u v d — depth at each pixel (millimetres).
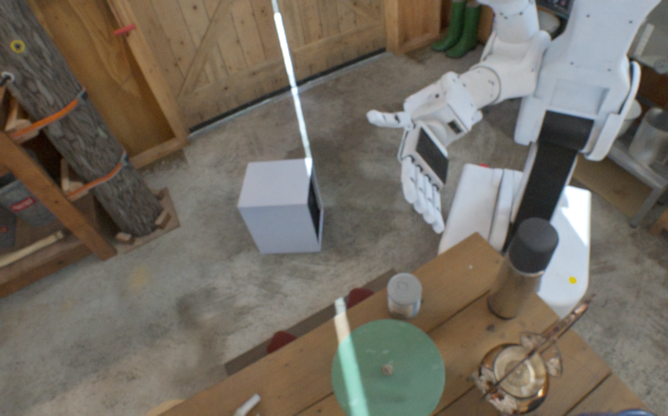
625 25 625
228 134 2480
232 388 745
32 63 1251
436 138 592
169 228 1996
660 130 1571
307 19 2431
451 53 2748
